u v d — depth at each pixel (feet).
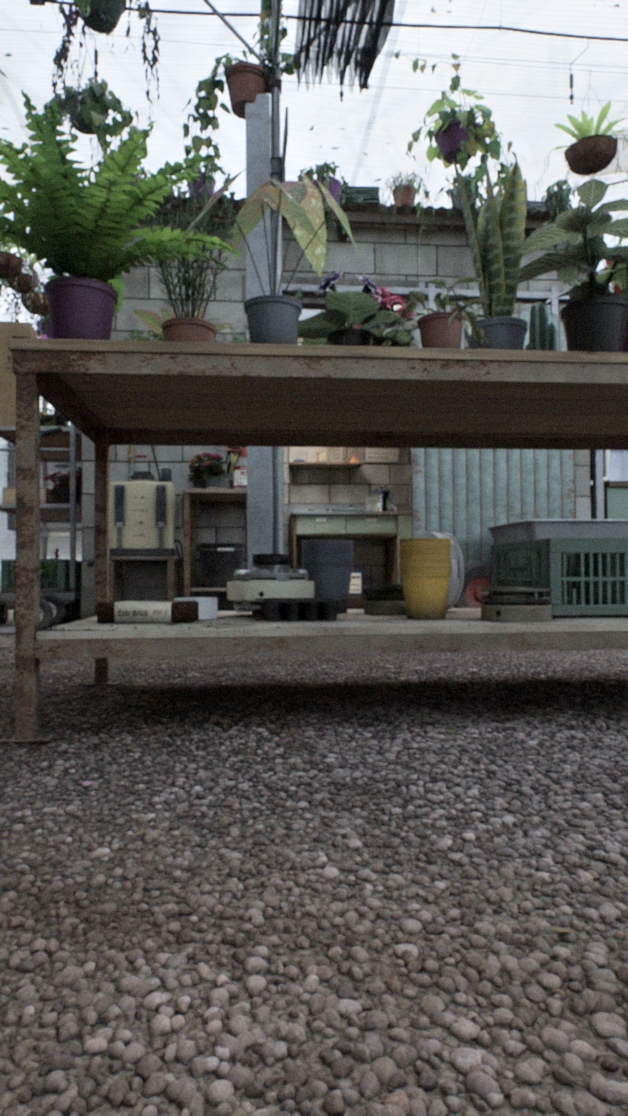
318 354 4.445
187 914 2.085
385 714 4.960
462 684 6.363
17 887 2.252
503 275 5.246
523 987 1.709
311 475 22.724
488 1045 1.494
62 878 2.347
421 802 3.065
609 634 4.611
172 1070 1.430
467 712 5.075
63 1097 1.334
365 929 1.981
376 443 6.896
